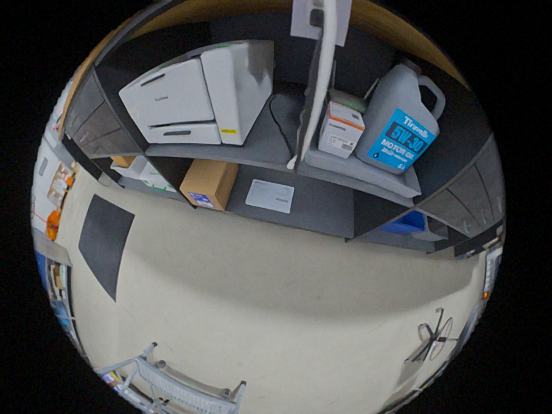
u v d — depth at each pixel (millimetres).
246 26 279
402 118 174
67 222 685
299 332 566
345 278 675
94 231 703
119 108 186
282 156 337
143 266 663
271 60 305
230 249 736
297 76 528
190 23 160
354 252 731
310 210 719
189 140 326
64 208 776
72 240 609
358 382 339
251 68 215
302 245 750
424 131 163
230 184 724
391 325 517
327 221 698
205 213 812
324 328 569
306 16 57
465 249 462
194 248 731
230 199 737
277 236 768
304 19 63
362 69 370
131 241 718
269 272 695
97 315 384
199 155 345
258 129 379
